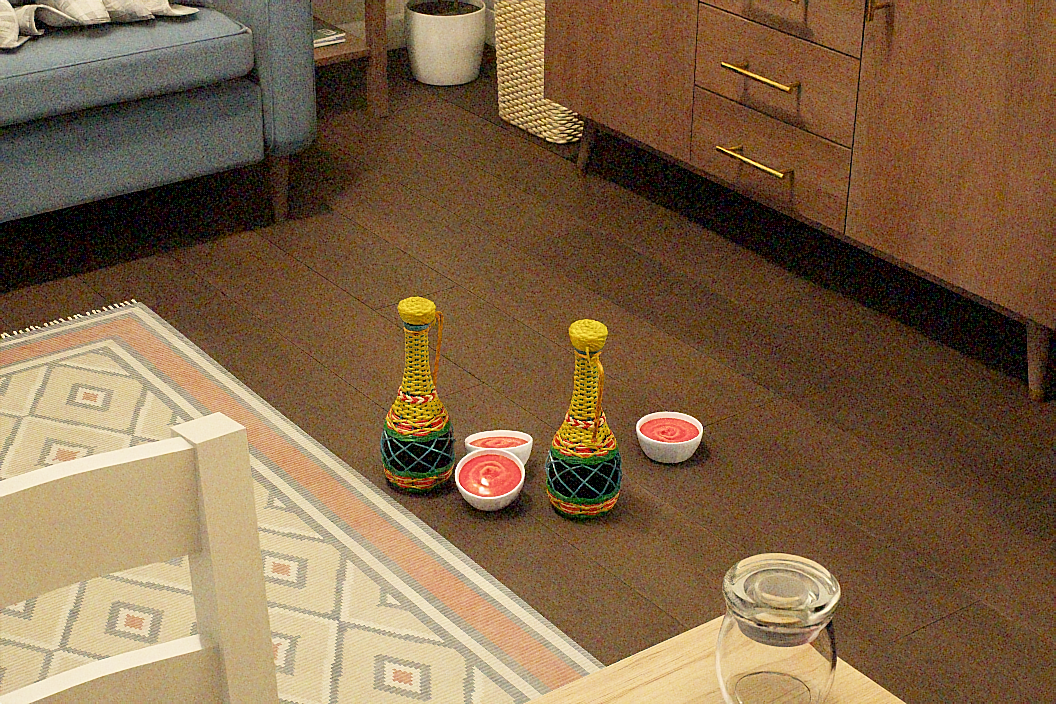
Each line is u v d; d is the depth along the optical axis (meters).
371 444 2.902
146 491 1.117
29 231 3.614
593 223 3.685
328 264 3.496
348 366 3.133
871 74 3.089
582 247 3.581
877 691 1.126
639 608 2.520
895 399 3.055
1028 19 2.802
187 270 3.464
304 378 3.093
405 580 2.562
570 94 3.768
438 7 4.360
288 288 3.401
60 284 3.403
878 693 1.124
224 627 1.162
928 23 2.962
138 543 1.129
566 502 2.701
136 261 3.497
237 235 3.610
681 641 1.168
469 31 4.339
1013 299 2.967
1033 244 2.905
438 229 3.648
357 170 3.918
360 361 3.149
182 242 3.577
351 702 2.323
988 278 2.998
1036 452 2.907
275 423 2.945
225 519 1.142
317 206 3.743
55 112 3.230
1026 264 2.927
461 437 2.925
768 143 3.333
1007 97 2.872
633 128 3.633
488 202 3.773
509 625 2.472
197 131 3.435
